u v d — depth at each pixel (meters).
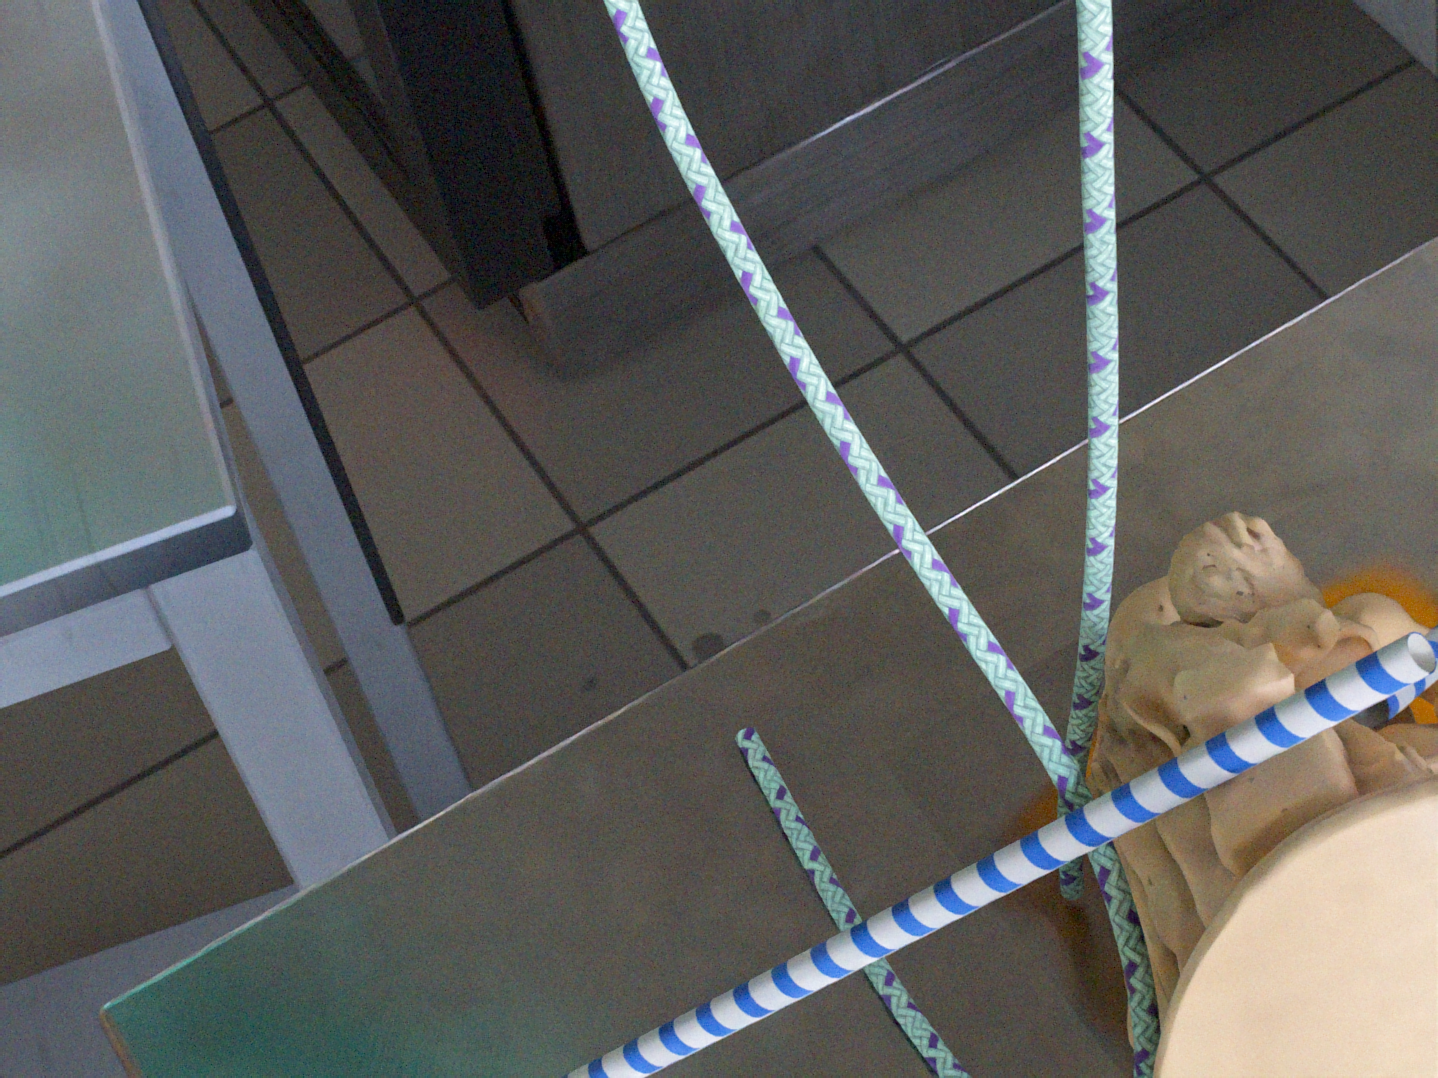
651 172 1.734
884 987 0.555
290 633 0.768
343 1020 0.573
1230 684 0.457
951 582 0.471
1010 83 1.832
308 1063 0.569
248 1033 0.574
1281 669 0.458
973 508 0.618
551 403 1.843
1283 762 0.448
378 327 1.898
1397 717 0.502
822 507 1.769
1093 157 0.405
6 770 1.751
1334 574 0.595
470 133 1.650
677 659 1.725
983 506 0.617
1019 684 0.471
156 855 1.703
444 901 0.584
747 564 1.754
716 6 1.679
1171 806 0.455
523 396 1.849
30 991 1.365
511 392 1.852
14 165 0.808
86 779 1.739
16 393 0.762
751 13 1.695
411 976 0.576
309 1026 0.573
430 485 1.821
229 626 0.758
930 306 1.841
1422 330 0.625
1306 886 0.432
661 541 1.773
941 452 1.778
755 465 1.793
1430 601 0.588
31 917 1.692
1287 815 0.444
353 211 1.956
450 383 1.863
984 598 0.605
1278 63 1.909
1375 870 0.433
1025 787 0.579
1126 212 1.859
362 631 1.337
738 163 1.763
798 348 0.463
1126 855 0.489
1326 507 0.604
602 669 1.729
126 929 1.679
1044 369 1.801
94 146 0.807
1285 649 0.489
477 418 1.845
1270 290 1.809
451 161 1.656
